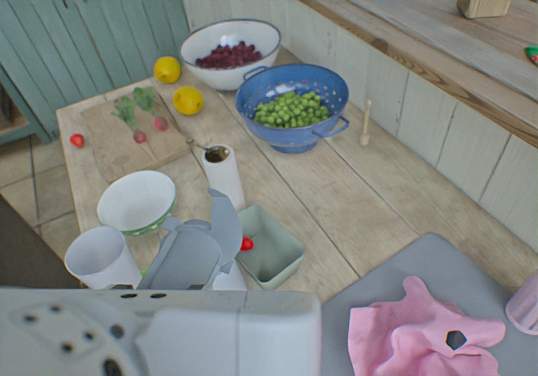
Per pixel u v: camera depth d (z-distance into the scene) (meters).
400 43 0.673
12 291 0.107
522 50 0.619
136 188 0.774
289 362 0.138
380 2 0.779
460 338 0.456
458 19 0.710
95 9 1.953
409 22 0.709
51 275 1.327
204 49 1.095
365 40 0.736
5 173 2.157
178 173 0.842
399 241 0.667
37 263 1.255
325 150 0.843
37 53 1.959
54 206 1.939
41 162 2.190
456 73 0.595
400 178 0.765
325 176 0.790
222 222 0.282
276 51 0.963
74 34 1.981
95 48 2.071
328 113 0.841
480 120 0.630
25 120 2.231
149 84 1.109
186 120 0.971
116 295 0.195
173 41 2.241
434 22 0.699
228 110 0.983
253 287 0.636
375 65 0.820
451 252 0.638
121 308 0.149
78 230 1.816
